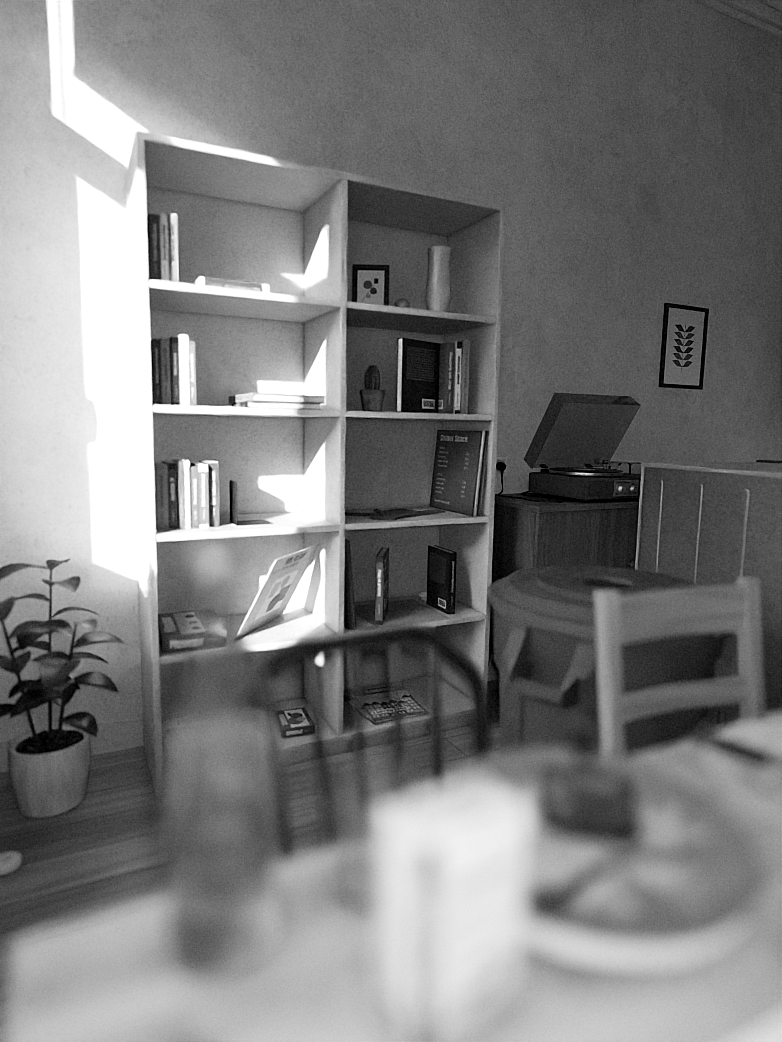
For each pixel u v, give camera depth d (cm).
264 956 46.9
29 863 167.8
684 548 230.8
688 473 228.1
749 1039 41.0
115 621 222.0
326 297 215.4
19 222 195.9
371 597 262.3
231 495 212.3
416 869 37.4
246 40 217.8
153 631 191.0
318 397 207.3
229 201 219.8
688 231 316.9
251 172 195.7
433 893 38.2
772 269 347.1
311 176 198.0
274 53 222.2
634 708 120.0
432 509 258.1
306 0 224.7
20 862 165.8
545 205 278.5
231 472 231.3
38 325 201.4
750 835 61.8
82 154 200.9
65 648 216.1
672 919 46.8
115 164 205.2
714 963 47.0
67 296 203.9
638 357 312.6
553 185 279.0
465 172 259.7
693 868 52.9
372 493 256.8
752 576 205.4
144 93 206.4
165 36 207.0
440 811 41.0
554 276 285.1
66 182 200.0
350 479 251.9
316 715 84.4
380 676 268.7
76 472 211.1
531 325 282.9
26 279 198.5
